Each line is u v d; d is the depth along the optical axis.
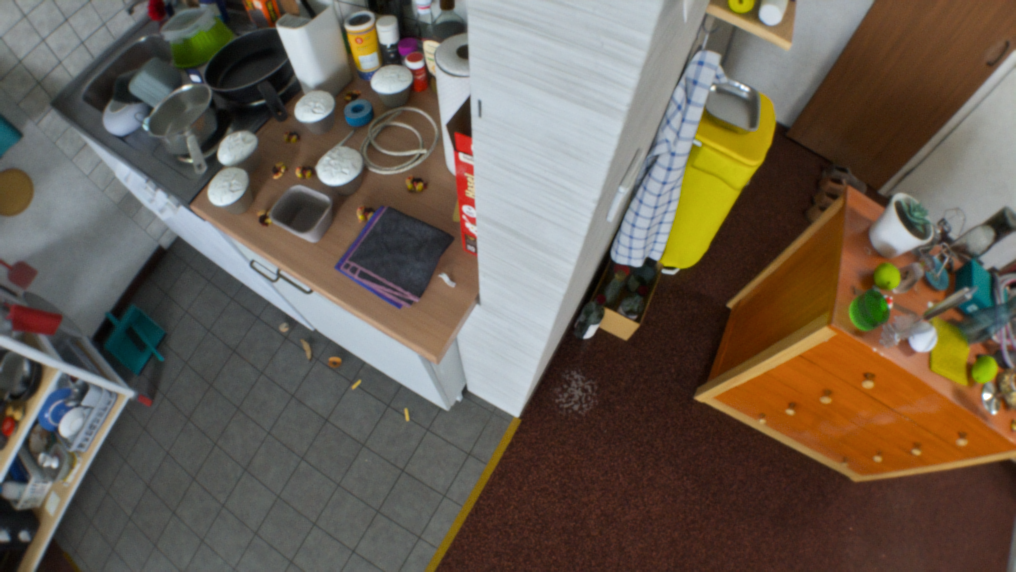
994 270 1.820
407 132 0.883
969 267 0.842
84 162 1.207
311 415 1.505
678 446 1.491
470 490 1.422
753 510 1.388
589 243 0.550
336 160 0.751
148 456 1.395
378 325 0.713
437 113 0.907
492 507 1.400
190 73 0.917
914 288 0.871
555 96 0.312
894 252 0.875
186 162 0.851
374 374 1.577
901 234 0.821
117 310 1.610
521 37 0.280
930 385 0.773
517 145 0.380
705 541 1.349
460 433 1.501
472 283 0.745
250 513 1.346
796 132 2.070
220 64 0.930
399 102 0.896
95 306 1.492
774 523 1.365
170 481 1.365
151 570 1.215
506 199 0.459
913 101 1.515
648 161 1.115
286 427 1.482
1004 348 0.763
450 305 0.728
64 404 1.192
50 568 1.143
